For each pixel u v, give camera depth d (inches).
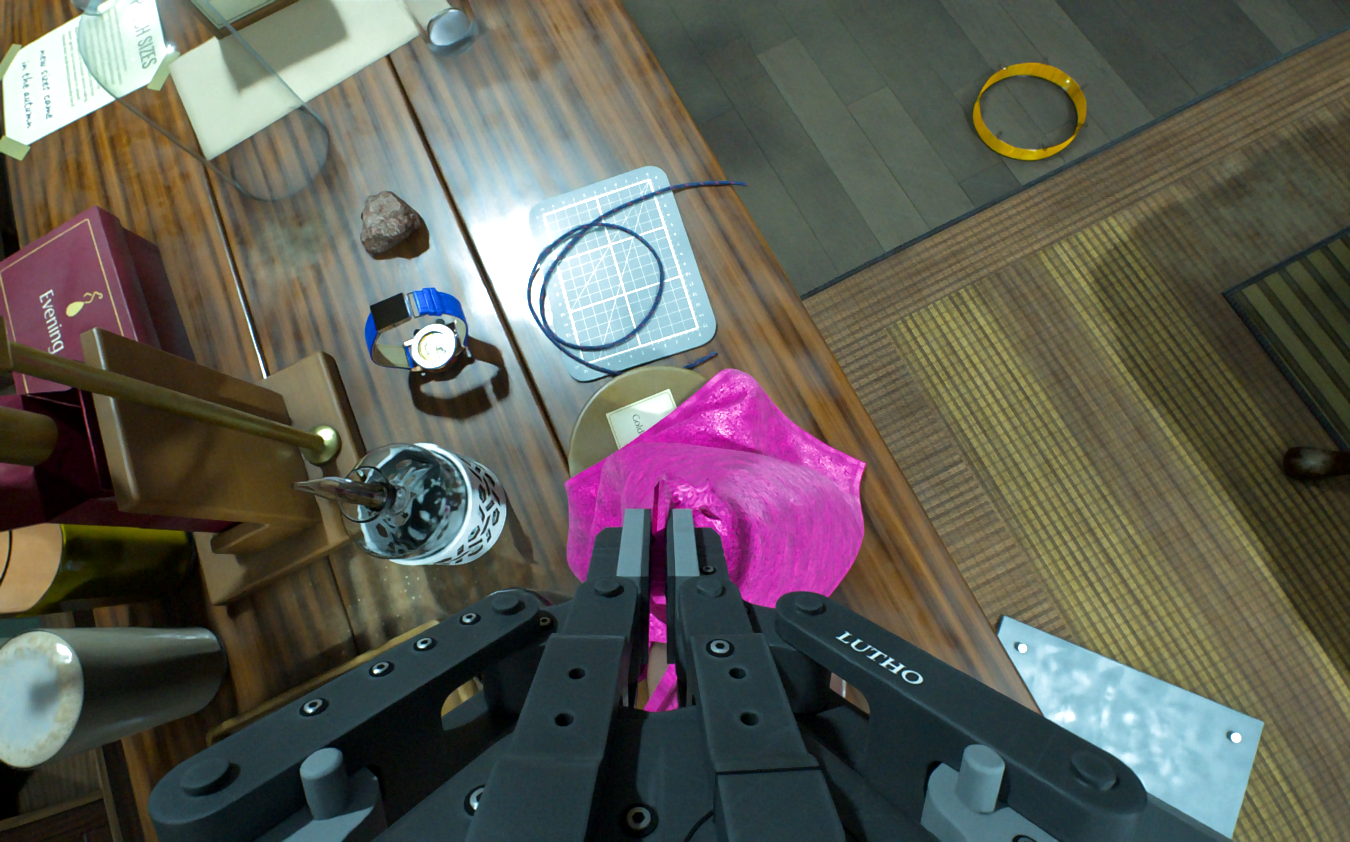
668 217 20.77
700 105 63.74
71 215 24.19
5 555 16.12
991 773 3.03
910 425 53.89
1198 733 45.76
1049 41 60.46
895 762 3.70
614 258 20.68
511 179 21.97
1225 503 49.39
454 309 18.49
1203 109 56.80
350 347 21.30
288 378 20.54
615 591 4.53
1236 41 58.10
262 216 22.99
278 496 17.80
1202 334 52.46
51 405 15.01
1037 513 51.04
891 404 54.49
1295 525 48.39
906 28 62.78
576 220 21.18
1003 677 16.63
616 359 19.90
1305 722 45.40
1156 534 49.55
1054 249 55.68
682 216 20.81
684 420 15.53
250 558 19.31
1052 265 55.38
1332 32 56.91
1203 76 57.71
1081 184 56.68
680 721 3.40
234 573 19.27
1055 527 50.63
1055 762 3.07
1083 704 47.16
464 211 21.92
